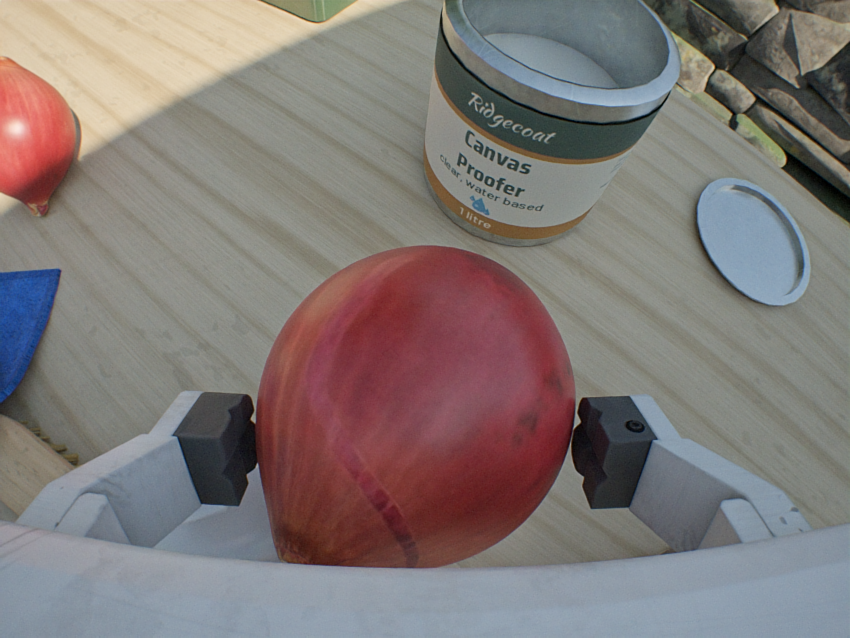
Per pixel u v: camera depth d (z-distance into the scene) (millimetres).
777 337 261
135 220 248
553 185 205
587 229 273
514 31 236
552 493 219
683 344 253
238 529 124
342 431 71
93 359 218
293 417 75
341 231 257
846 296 280
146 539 73
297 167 269
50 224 242
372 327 76
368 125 284
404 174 274
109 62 291
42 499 58
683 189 293
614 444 79
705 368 249
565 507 217
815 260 287
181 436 77
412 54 312
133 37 302
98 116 272
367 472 70
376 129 284
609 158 193
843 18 555
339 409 72
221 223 252
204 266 242
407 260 89
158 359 222
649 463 79
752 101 759
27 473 167
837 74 614
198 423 81
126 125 271
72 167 257
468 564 204
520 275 257
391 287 82
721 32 691
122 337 224
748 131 774
